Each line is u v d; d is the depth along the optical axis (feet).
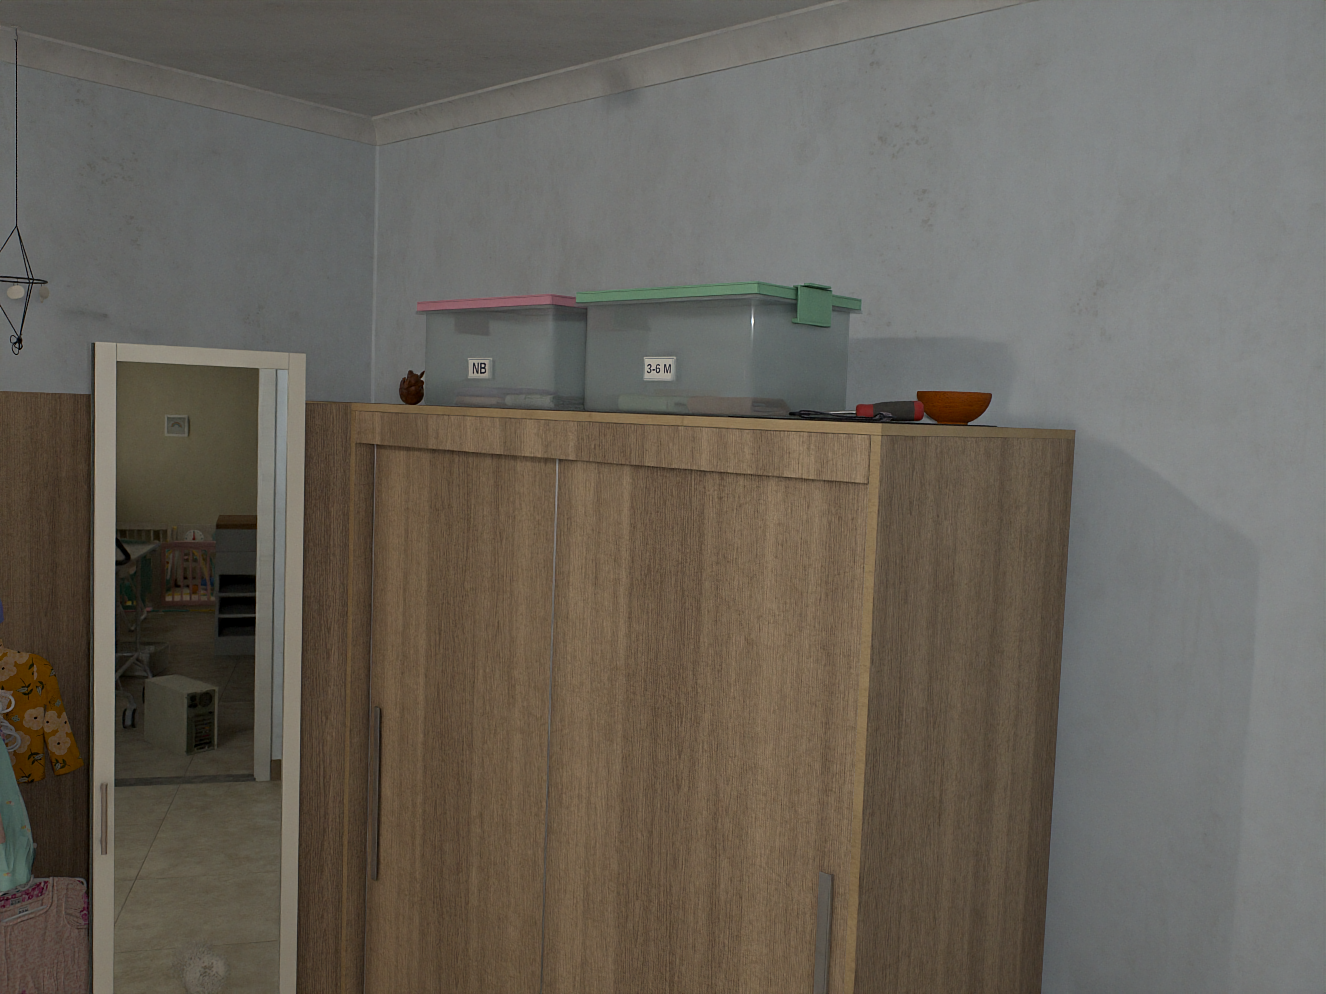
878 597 4.904
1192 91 6.071
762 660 5.321
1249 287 5.910
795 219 7.795
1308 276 5.728
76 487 9.083
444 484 7.069
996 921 5.978
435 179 10.439
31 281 8.889
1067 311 6.552
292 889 7.463
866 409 5.798
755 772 5.366
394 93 9.886
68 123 9.000
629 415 5.801
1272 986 5.922
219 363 6.988
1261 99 5.850
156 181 9.527
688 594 5.615
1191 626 6.144
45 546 8.923
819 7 7.380
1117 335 6.367
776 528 5.248
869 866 5.011
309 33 8.349
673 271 8.544
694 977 5.653
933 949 5.496
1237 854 6.019
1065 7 6.515
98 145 9.174
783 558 5.226
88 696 9.278
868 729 4.923
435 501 7.134
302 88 9.835
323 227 10.671
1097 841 6.515
